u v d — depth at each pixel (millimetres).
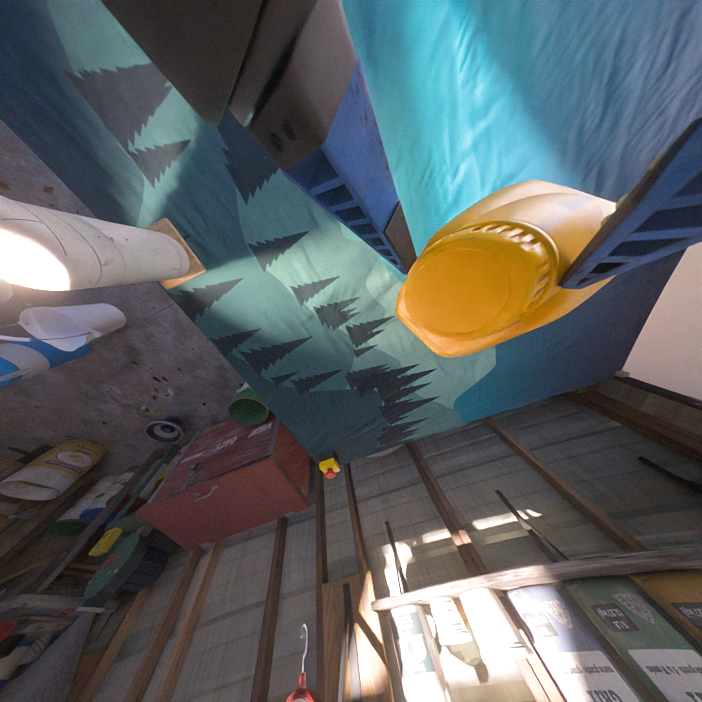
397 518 1144
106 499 1746
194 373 1547
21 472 1481
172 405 1684
